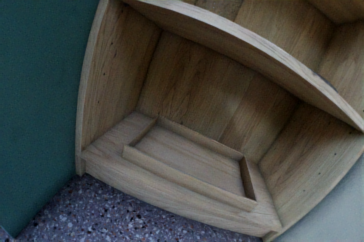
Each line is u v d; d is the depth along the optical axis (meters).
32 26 0.107
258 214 0.361
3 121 0.117
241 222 0.336
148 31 0.374
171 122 0.553
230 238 0.363
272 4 0.379
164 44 0.488
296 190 0.362
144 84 0.555
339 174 0.251
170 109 0.582
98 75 0.265
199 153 0.509
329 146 0.308
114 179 0.356
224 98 0.538
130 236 0.280
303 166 0.375
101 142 0.368
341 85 0.313
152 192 0.326
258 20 0.412
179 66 0.513
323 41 0.391
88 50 0.217
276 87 0.493
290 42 0.421
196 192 0.356
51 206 0.246
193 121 0.590
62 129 0.244
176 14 0.202
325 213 0.267
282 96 0.502
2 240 0.133
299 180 0.368
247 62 0.378
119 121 0.482
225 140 0.604
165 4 0.183
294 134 0.468
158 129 0.536
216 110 0.560
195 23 0.216
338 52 0.338
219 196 0.349
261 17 0.406
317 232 0.261
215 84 0.523
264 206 0.399
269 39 0.432
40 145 0.197
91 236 0.242
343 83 0.306
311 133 0.390
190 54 0.492
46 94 0.177
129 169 0.336
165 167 0.343
